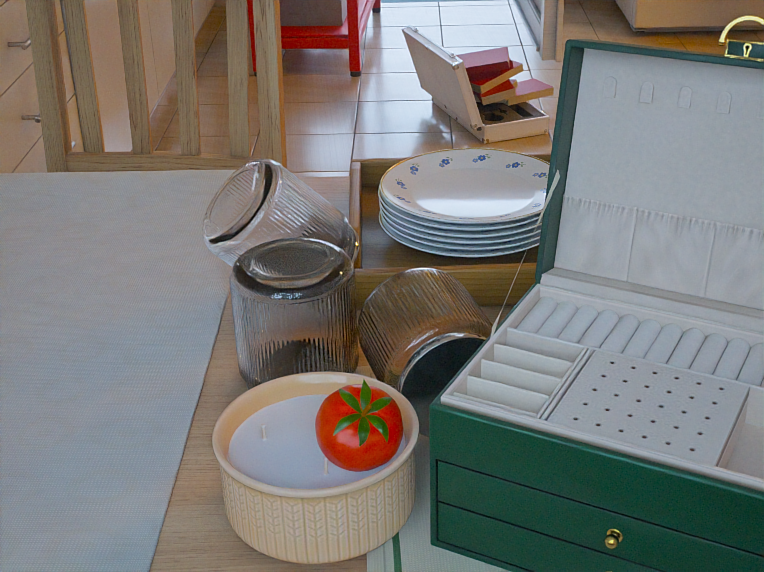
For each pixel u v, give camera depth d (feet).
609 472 2.184
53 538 2.554
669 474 2.120
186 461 2.807
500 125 11.293
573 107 2.729
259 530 2.418
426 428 2.787
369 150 11.262
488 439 2.291
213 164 6.136
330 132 11.734
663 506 2.158
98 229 3.990
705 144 2.618
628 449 2.166
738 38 14.305
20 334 3.359
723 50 13.875
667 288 2.720
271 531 2.401
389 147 11.322
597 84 2.707
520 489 2.309
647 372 2.398
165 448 2.847
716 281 2.657
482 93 11.546
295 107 12.440
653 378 2.377
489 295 3.430
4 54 7.350
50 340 3.324
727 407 2.278
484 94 11.518
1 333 3.367
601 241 2.767
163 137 11.739
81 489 2.706
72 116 8.794
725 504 2.090
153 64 11.571
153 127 11.996
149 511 2.633
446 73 11.183
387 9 15.971
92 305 3.504
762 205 2.587
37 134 7.969
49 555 2.504
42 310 3.484
